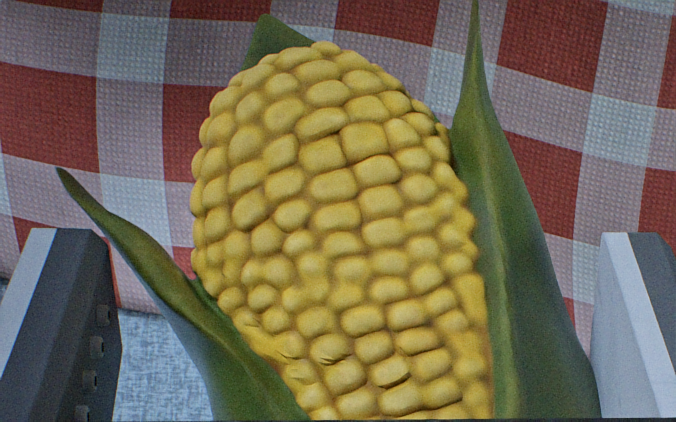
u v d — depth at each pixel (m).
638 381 0.179
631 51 0.341
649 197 0.340
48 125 0.338
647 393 0.173
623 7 0.341
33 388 0.165
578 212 0.340
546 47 0.341
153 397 0.340
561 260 0.339
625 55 0.341
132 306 0.339
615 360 0.195
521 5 0.341
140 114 0.340
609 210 0.340
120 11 0.340
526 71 0.341
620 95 0.341
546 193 0.340
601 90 0.341
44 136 0.338
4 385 0.165
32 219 0.338
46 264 0.189
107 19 0.340
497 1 0.341
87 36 0.340
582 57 0.341
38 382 0.166
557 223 0.340
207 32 0.341
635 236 0.203
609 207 0.340
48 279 0.186
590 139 0.341
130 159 0.339
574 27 0.341
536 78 0.341
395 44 0.341
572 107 0.341
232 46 0.341
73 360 0.174
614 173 0.340
